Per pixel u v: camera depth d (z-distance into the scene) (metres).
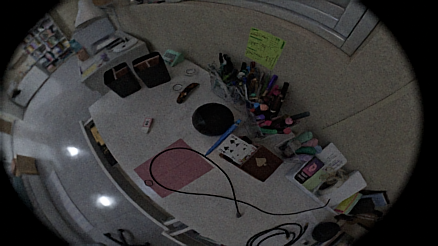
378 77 0.082
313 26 0.140
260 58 0.265
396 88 0.060
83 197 0.855
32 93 1.539
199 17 0.251
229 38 0.270
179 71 0.479
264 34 0.196
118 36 0.651
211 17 0.231
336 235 0.134
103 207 0.837
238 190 0.320
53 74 1.839
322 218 0.238
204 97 0.431
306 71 0.202
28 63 1.022
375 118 0.123
